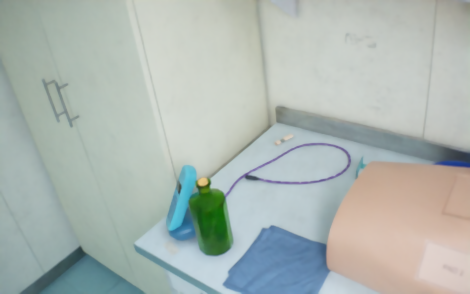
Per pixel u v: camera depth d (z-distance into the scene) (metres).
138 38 0.970
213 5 1.145
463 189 0.759
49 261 2.025
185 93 1.142
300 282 0.883
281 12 1.269
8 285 1.859
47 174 1.912
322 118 1.356
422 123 1.163
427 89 1.104
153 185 1.263
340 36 1.188
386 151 1.255
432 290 0.689
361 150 1.277
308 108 1.394
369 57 1.165
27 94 1.539
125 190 1.405
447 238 0.685
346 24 1.158
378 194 0.820
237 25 1.250
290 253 0.958
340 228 0.809
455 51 1.005
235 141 1.387
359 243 0.777
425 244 0.705
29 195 1.859
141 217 1.434
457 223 0.695
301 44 1.284
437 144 1.147
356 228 0.788
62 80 1.297
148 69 1.019
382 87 1.187
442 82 1.067
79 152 1.491
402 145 1.219
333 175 1.191
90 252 2.031
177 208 1.003
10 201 1.786
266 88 1.464
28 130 1.784
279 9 1.268
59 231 2.037
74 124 1.400
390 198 0.799
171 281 1.103
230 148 1.374
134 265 1.726
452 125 1.108
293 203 1.111
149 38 0.994
